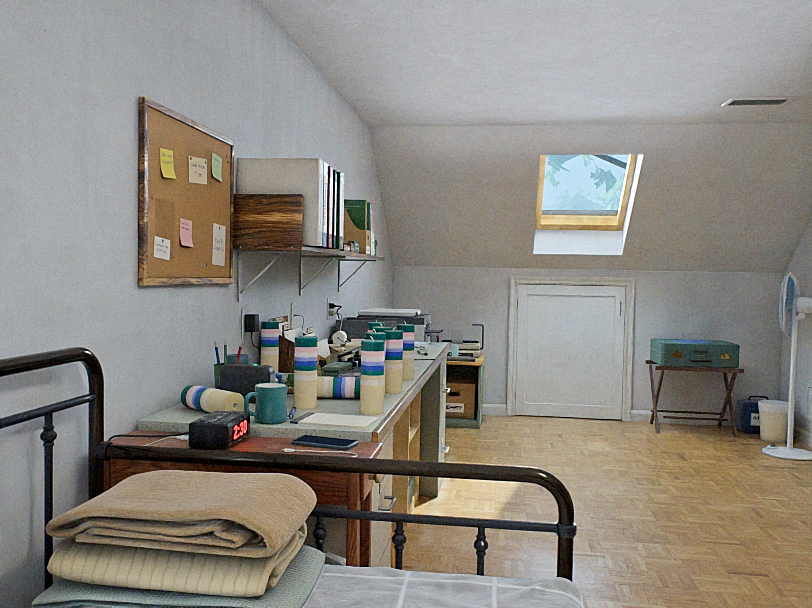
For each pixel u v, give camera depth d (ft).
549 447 15.949
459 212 17.898
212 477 4.725
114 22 5.638
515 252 18.845
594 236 18.574
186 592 3.960
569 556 4.743
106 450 5.164
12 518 4.601
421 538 10.316
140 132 6.031
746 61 10.744
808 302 15.327
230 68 7.991
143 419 6.078
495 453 15.320
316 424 5.981
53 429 4.998
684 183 16.426
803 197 16.391
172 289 6.731
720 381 18.723
